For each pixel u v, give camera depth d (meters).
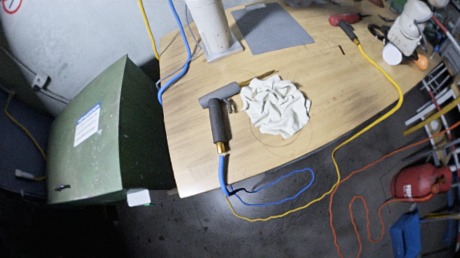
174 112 0.431
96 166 0.349
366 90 0.337
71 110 0.521
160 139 0.619
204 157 0.363
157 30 0.620
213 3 0.309
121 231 1.085
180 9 0.569
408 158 0.726
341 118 0.328
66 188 0.349
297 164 1.077
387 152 0.901
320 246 0.781
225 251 0.913
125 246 1.011
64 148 0.433
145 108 0.585
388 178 0.809
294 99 0.343
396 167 0.813
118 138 0.369
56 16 0.260
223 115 0.395
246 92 0.378
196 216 1.065
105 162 0.347
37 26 0.209
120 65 0.512
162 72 0.512
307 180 1.015
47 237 1.095
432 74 0.926
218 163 0.351
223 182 0.320
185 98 0.442
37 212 1.430
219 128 0.351
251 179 1.107
